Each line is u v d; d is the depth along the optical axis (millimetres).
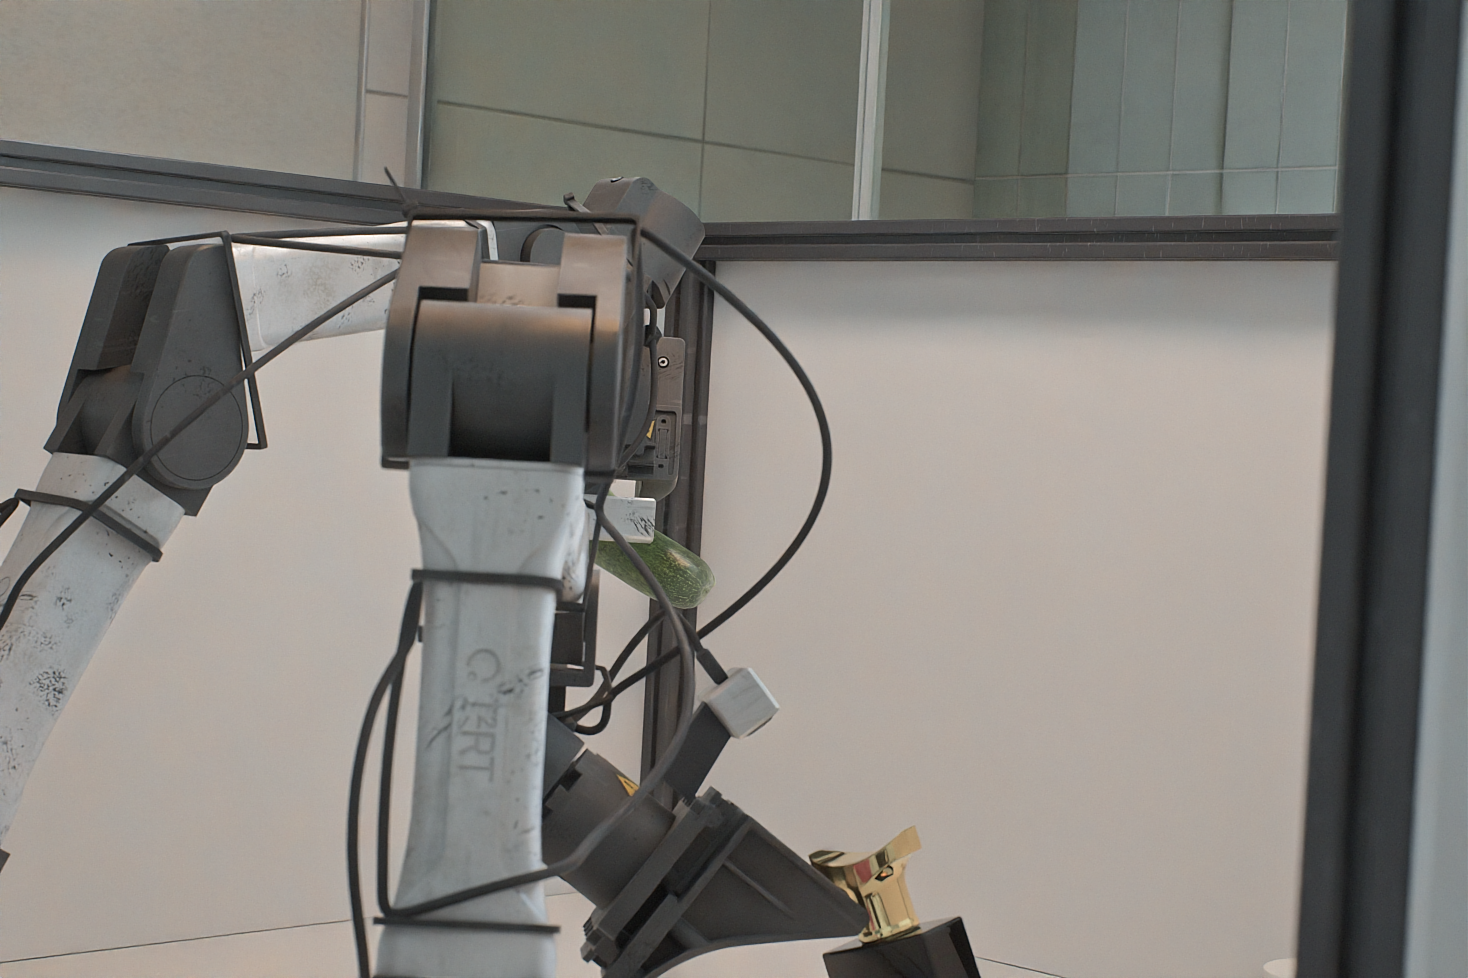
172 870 1928
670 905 1245
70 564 1348
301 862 2009
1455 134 602
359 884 964
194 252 1363
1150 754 1924
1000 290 2028
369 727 971
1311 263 1838
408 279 1056
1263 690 1859
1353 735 621
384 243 1465
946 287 2066
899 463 2096
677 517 2227
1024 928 2001
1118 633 1946
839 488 2140
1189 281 1908
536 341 1024
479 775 997
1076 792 1970
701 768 1277
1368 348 617
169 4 2614
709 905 1264
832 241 2118
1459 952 612
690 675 1146
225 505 1942
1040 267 2002
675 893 1302
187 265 1360
